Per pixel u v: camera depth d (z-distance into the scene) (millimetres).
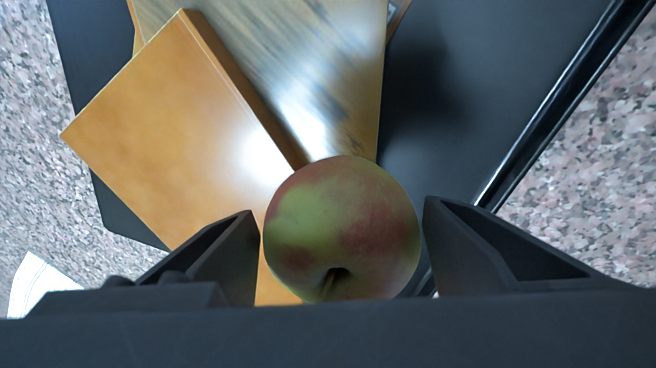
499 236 74
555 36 137
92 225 307
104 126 173
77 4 183
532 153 153
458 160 178
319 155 166
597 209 177
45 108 238
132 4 146
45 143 259
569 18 133
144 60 145
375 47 131
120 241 311
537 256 67
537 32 138
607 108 150
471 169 179
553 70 144
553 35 137
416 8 144
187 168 174
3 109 250
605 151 160
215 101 147
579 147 162
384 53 144
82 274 367
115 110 165
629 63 138
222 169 169
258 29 138
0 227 354
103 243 320
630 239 182
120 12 179
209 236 85
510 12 136
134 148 176
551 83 147
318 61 140
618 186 168
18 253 377
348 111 149
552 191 178
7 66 225
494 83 153
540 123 154
